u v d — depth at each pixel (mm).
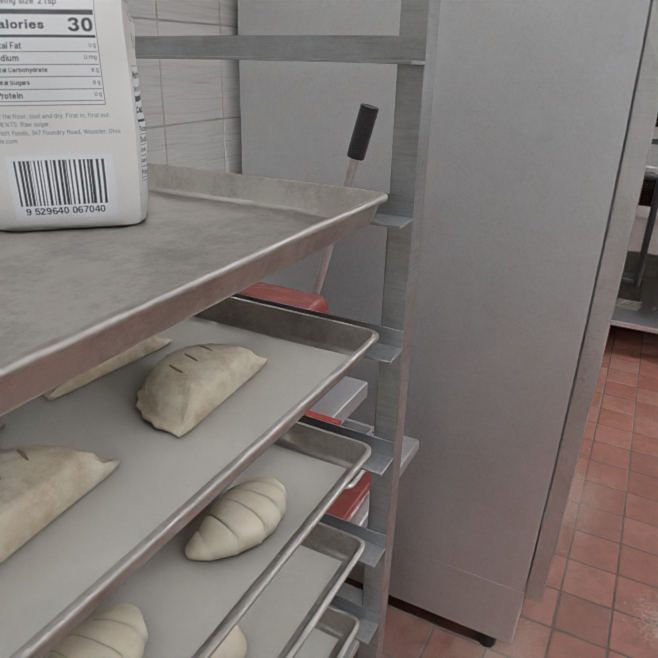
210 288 310
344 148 1282
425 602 1652
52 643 262
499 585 1508
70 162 433
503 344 1271
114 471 383
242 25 1290
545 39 1028
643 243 1653
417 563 1613
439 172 1203
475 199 1189
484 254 1220
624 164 1045
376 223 494
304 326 571
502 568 1484
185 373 448
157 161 1241
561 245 1142
